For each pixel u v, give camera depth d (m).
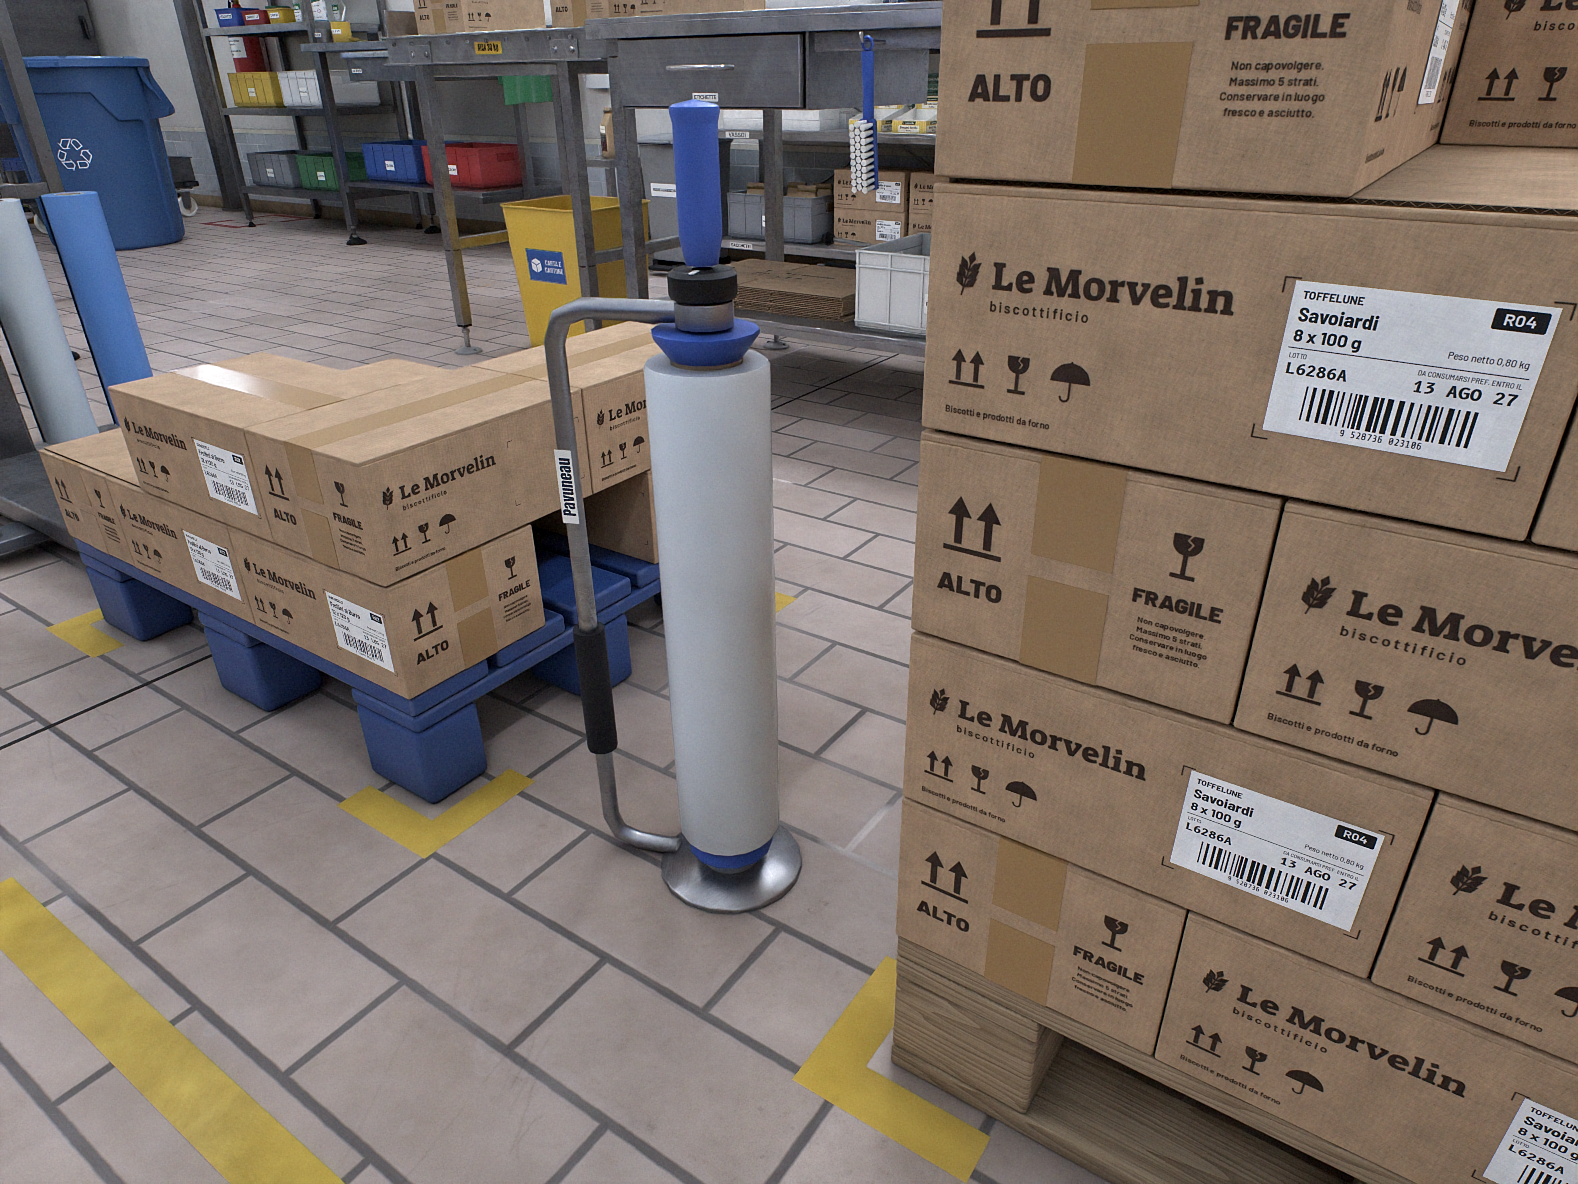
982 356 0.550
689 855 1.064
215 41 5.983
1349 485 0.470
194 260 4.694
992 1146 0.782
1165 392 0.502
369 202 5.748
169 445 1.171
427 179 4.708
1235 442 0.492
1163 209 0.469
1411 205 0.420
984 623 0.619
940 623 0.638
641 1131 0.797
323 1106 0.818
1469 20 0.696
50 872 1.064
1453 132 0.710
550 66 3.021
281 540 1.104
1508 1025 0.529
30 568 1.732
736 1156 0.778
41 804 1.165
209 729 1.297
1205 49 0.435
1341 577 0.488
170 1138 0.794
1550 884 0.489
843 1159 0.774
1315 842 0.550
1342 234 0.433
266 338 3.254
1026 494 0.568
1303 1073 0.614
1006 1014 0.746
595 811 1.145
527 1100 0.822
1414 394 0.440
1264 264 0.454
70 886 1.045
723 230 4.231
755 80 2.059
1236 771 0.561
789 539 1.805
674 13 2.202
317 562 1.079
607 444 1.234
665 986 0.924
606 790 1.055
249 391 1.178
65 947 0.971
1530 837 0.486
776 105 2.055
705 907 1.004
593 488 1.234
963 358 0.557
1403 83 0.473
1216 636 0.537
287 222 5.899
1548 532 0.433
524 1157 0.778
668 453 0.812
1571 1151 0.535
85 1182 0.762
